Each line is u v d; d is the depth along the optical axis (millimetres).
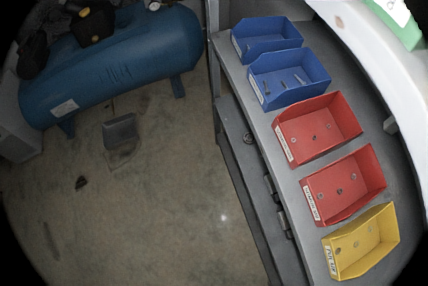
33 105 877
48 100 910
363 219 307
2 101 794
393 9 81
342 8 107
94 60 914
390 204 295
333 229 349
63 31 932
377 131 431
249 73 458
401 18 78
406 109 86
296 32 468
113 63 954
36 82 822
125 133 1377
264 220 695
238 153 794
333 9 117
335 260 288
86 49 839
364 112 453
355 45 114
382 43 88
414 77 77
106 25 788
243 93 471
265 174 731
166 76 1194
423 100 70
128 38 927
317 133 428
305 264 337
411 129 85
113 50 924
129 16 922
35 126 982
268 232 677
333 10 117
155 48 984
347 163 399
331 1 114
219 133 1240
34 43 696
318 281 305
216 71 732
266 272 944
